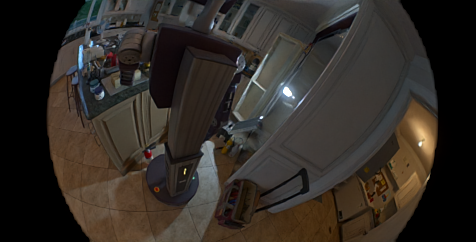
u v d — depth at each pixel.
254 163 1.018
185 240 0.637
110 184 0.561
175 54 0.270
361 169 0.728
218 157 1.636
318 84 0.604
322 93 0.611
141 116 0.792
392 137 0.482
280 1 1.320
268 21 1.821
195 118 0.358
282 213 1.324
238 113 2.409
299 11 1.322
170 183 0.601
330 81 0.564
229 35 2.146
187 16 2.327
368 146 0.573
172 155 0.436
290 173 0.965
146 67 0.771
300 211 1.440
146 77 0.718
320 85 0.602
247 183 1.144
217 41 0.317
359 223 0.875
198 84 0.277
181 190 0.787
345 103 0.581
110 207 0.395
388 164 1.157
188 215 0.870
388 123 0.431
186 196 0.833
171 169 0.460
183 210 0.886
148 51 0.251
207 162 1.488
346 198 1.623
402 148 0.895
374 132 0.555
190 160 0.517
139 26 2.051
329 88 0.580
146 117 0.868
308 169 0.895
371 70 0.417
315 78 0.649
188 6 2.052
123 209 0.497
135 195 0.697
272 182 1.084
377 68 0.387
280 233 1.049
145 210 0.656
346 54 0.455
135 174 0.850
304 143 0.793
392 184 0.801
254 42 2.103
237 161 1.482
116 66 0.553
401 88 0.309
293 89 1.008
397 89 0.340
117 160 0.618
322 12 0.933
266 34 1.967
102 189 0.445
